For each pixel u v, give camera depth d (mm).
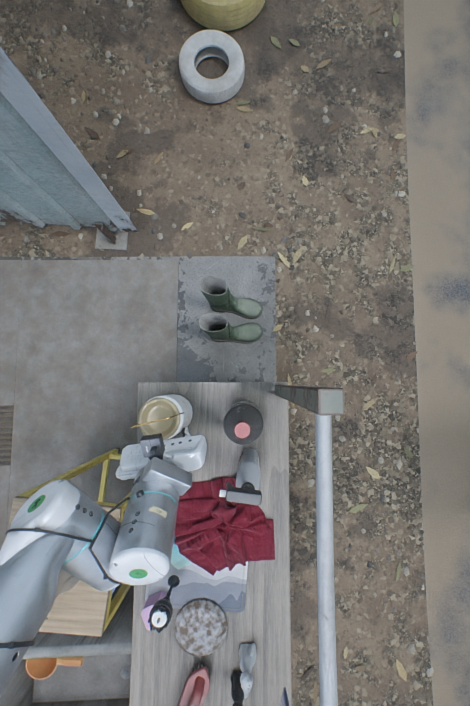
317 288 1735
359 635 1612
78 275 1709
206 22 1786
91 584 531
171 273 1719
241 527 850
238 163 1779
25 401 1657
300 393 448
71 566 498
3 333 1680
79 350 1681
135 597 864
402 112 1818
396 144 1799
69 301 1698
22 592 409
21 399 1657
